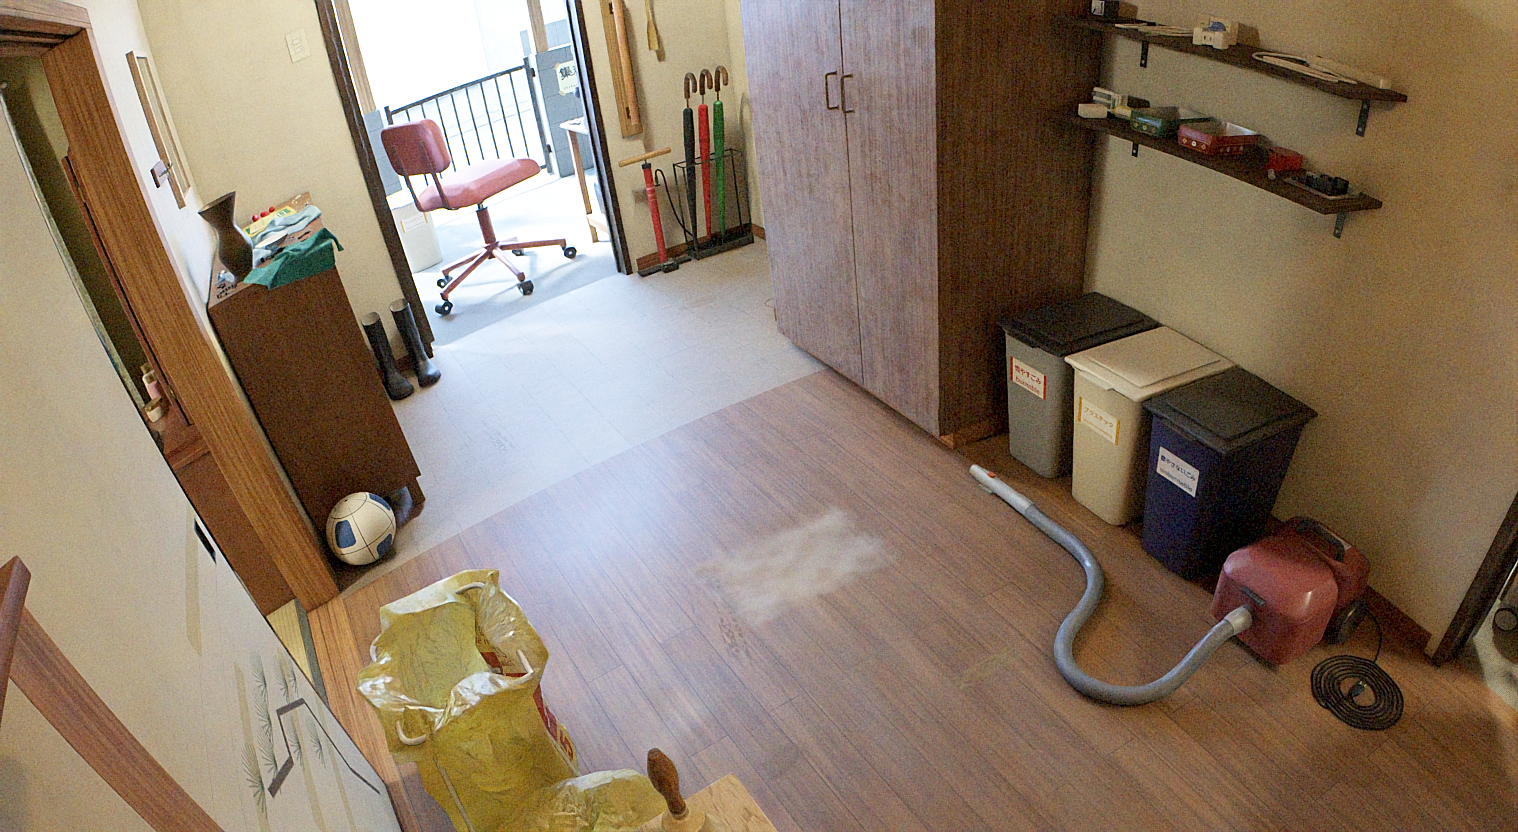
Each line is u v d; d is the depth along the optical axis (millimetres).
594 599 2208
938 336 2188
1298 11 1286
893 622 2133
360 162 2326
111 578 726
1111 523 2333
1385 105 1306
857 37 1662
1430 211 1396
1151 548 2249
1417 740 1938
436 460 2654
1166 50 1597
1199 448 1887
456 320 3347
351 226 2502
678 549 2306
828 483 2452
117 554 763
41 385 613
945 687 2017
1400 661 2076
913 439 2572
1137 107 1780
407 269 2894
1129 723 1959
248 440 1783
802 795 1860
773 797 1858
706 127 3002
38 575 544
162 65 1500
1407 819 1817
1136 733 1944
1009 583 2207
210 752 871
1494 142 1181
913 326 2248
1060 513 2366
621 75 2697
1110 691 1960
